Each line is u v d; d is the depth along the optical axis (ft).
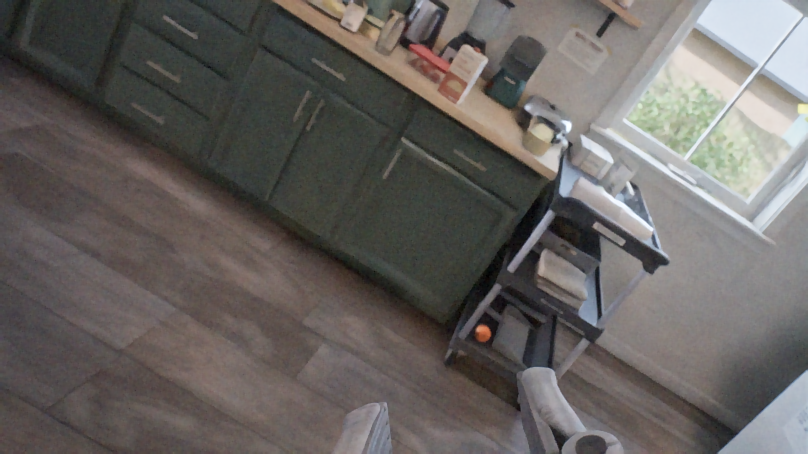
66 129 5.455
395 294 6.206
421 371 5.409
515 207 5.401
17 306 3.729
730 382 7.853
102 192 5.025
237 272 5.135
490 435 5.207
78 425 3.338
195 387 3.959
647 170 7.000
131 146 5.794
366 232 5.679
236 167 5.651
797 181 6.939
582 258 5.860
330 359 4.885
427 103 5.191
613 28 6.560
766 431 5.551
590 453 0.356
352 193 5.557
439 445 4.764
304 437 4.111
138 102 5.536
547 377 0.492
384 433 0.466
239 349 4.438
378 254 5.742
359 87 5.162
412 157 5.323
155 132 5.695
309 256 5.925
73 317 3.885
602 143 6.971
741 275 7.320
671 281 7.487
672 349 7.815
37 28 5.458
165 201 5.389
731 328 7.584
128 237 4.759
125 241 4.704
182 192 5.639
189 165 6.049
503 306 6.459
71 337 3.759
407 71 5.106
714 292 7.450
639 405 7.165
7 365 3.393
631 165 5.771
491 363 5.386
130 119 5.688
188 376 3.999
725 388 7.895
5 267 3.912
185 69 5.351
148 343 4.039
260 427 3.982
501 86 6.107
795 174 7.058
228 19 5.142
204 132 5.565
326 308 5.401
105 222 4.755
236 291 4.933
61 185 4.824
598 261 5.975
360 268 6.162
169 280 4.621
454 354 5.553
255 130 5.488
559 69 6.800
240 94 5.353
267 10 5.121
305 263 5.791
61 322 3.807
